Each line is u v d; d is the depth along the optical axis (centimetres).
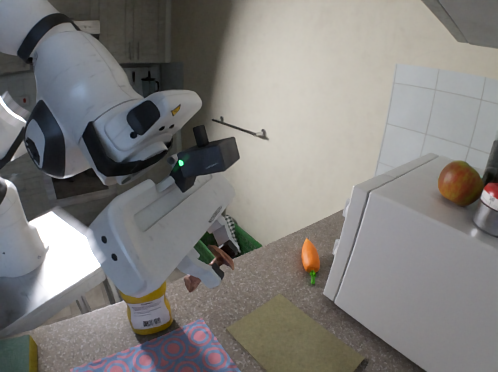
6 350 27.8
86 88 21.1
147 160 23.7
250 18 131.9
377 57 82.6
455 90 63.4
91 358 33.9
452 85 63.8
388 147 86.9
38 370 29.2
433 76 67.9
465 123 63.2
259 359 37.2
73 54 20.8
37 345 33.3
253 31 132.5
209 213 27.1
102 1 174.4
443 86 66.2
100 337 38.0
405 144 81.3
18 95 182.9
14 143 46.8
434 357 30.5
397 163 85.1
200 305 47.8
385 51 79.5
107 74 22.3
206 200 28.1
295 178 131.0
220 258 26.1
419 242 31.9
